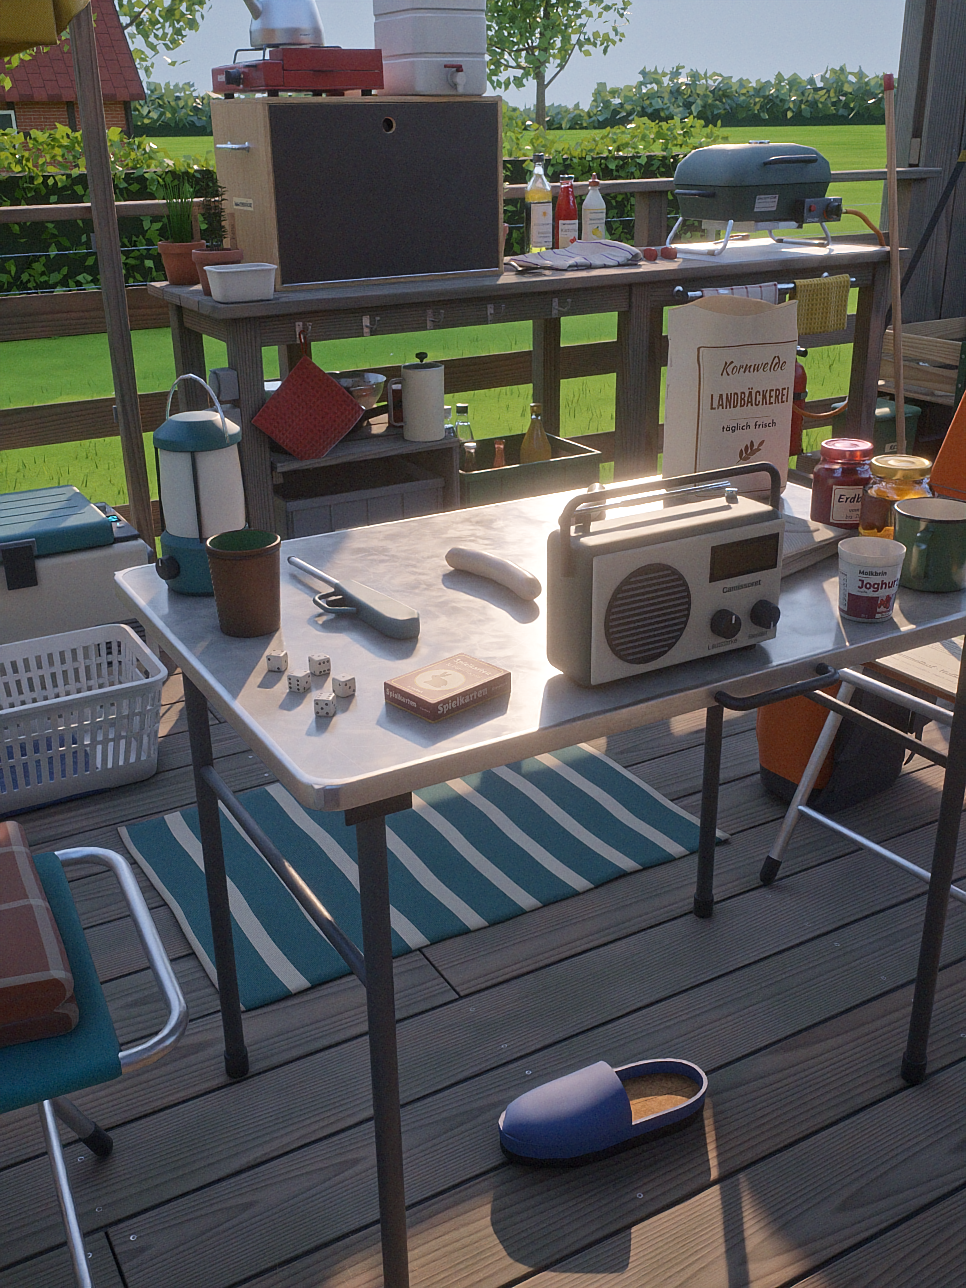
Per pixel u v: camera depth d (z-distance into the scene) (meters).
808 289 3.307
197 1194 1.490
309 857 2.168
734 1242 1.414
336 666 1.167
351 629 1.252
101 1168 1.530
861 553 1.275
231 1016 1.636
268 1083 1.661
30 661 2.534
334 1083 1.659
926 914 1.557
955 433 1.970
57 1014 1.047
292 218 2.786
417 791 2.376
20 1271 1.394
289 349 3.293
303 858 2.165
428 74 2.820
